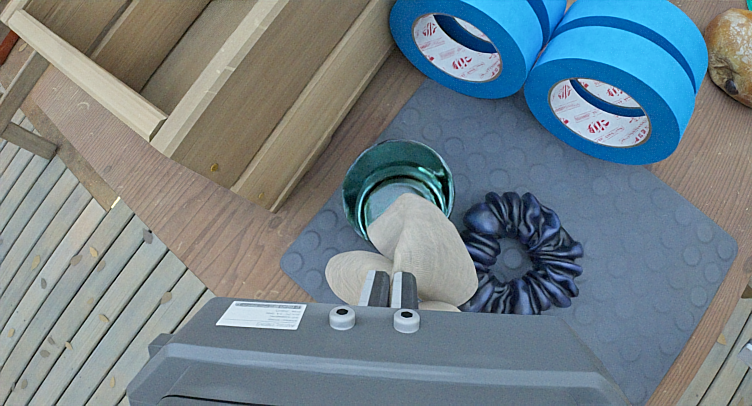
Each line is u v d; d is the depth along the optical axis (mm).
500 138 348
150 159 401
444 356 78
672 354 293
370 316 93
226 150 233
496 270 328
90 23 293
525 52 263
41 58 1159
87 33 296
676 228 311
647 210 317
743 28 281
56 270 1274
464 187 344
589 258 318
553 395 69
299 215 366
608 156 313
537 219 302
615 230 319
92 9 288
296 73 249
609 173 328
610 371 299
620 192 324
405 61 379
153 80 381
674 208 314
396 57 381
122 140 412
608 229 320
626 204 321
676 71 222
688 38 229
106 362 1184
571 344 80
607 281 312
